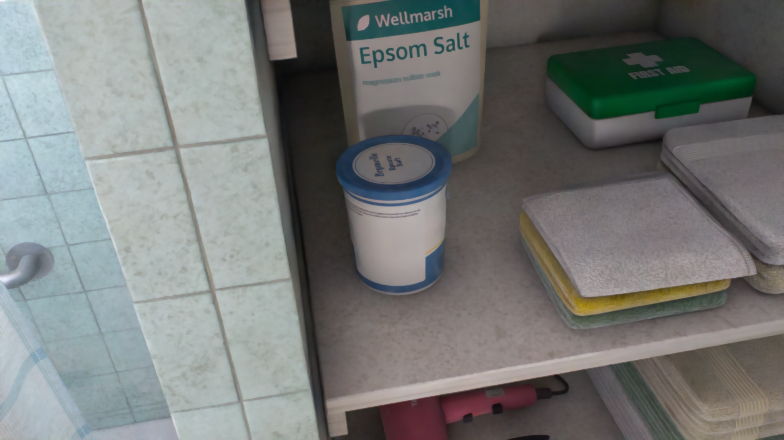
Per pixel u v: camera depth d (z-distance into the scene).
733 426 0.788
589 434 1.004
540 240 0.717
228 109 0.415
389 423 0.957
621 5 1.251
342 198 0.871
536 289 0.714
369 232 0.676
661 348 0.650
